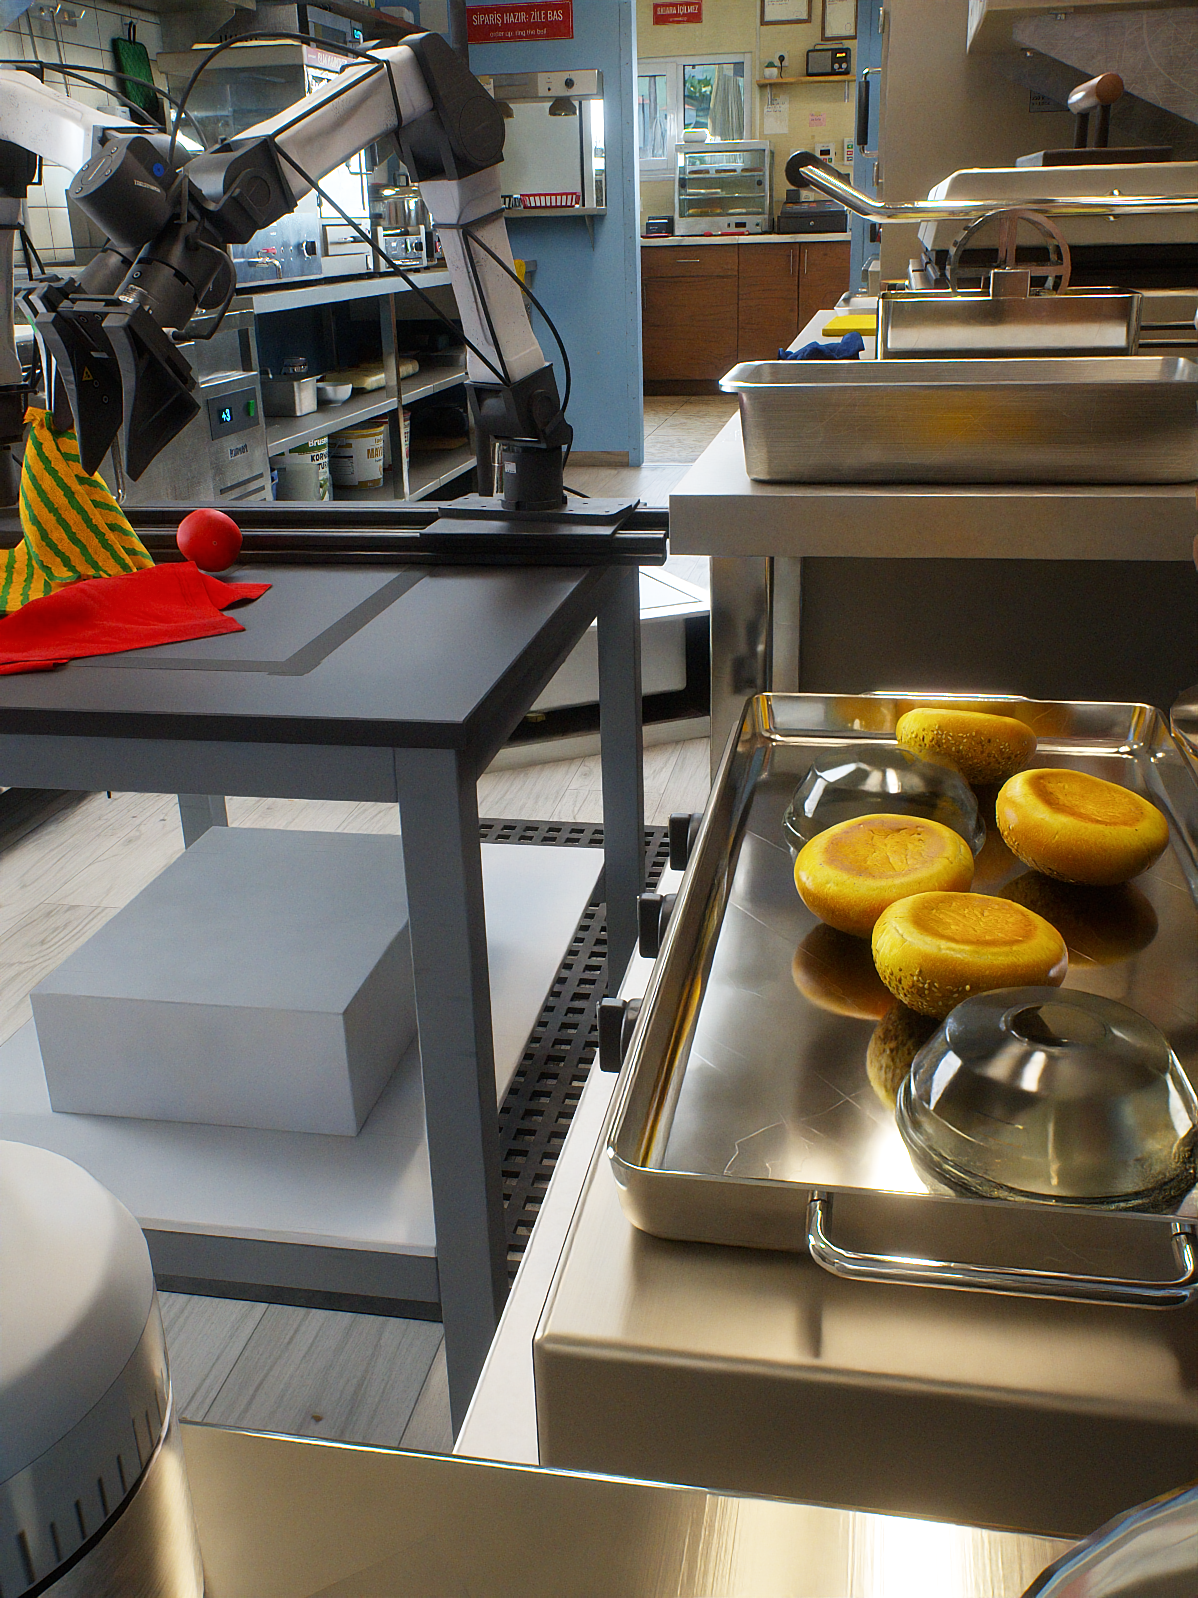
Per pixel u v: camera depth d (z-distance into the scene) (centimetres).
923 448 93.5
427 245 513.7
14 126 139.6
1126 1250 41.0
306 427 402.7
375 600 136.6
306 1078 134.8
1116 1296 38.5
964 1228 41.7
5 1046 153.5
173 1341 145.5
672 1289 42.6
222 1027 134.4
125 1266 16.6
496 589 139.4
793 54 876.5
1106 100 127.5
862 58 577.4
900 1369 39.4
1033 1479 39.3
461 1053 113.9
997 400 91.3
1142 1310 41.2
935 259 124.1
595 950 218.7
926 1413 39.2
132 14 413.9
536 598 135.6
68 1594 15.5
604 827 191.1
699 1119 49.9
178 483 306.2
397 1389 138.6
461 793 106.3
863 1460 40.2
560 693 303.4
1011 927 55.2
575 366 642.0
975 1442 39.2
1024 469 92.9
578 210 599.3
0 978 218.0
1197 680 139.6
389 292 446.6
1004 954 52.6
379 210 502.0
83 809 281.4
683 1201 43.2
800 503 92.9
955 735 73.7
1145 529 89.6
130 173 110.7
